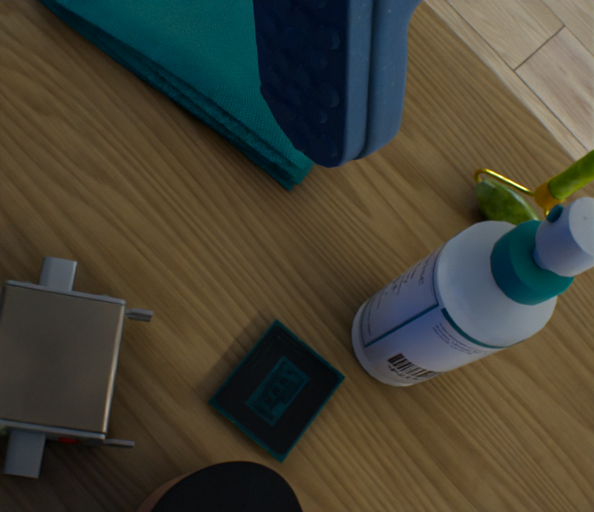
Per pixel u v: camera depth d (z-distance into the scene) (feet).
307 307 1.076
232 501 0.778
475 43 4.656
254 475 0.794
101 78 1.098
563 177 1.041
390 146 1.206
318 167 1.155
